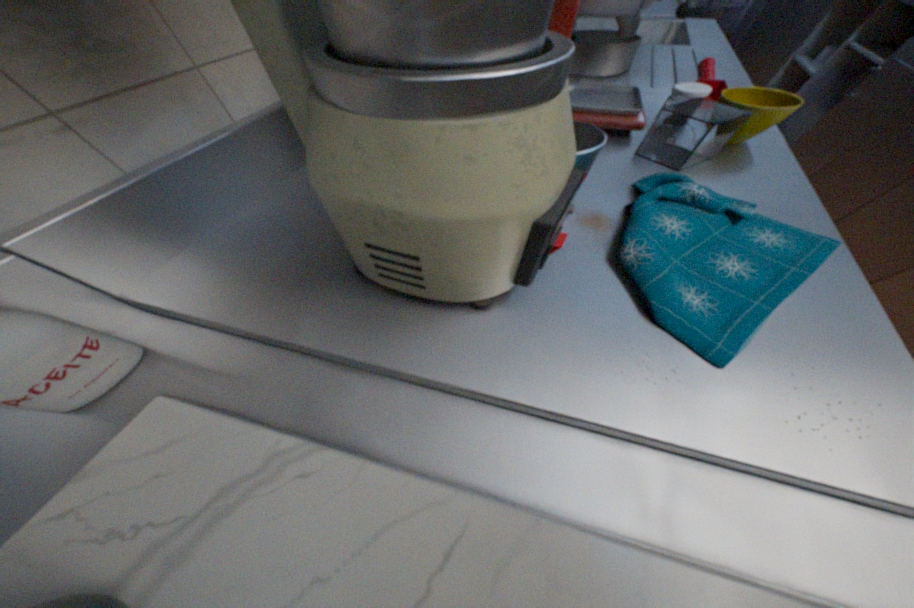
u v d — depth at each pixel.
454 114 0.137
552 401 0.229
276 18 0.155
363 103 0.140
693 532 0.201
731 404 0.226
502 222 0.177
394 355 0.256
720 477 0.221
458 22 0.118
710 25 1.029
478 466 0.227
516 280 0.260
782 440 0.210
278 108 0.390
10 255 0.231
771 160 0.453
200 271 0.321
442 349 0.259
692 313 0.266
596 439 0.238
